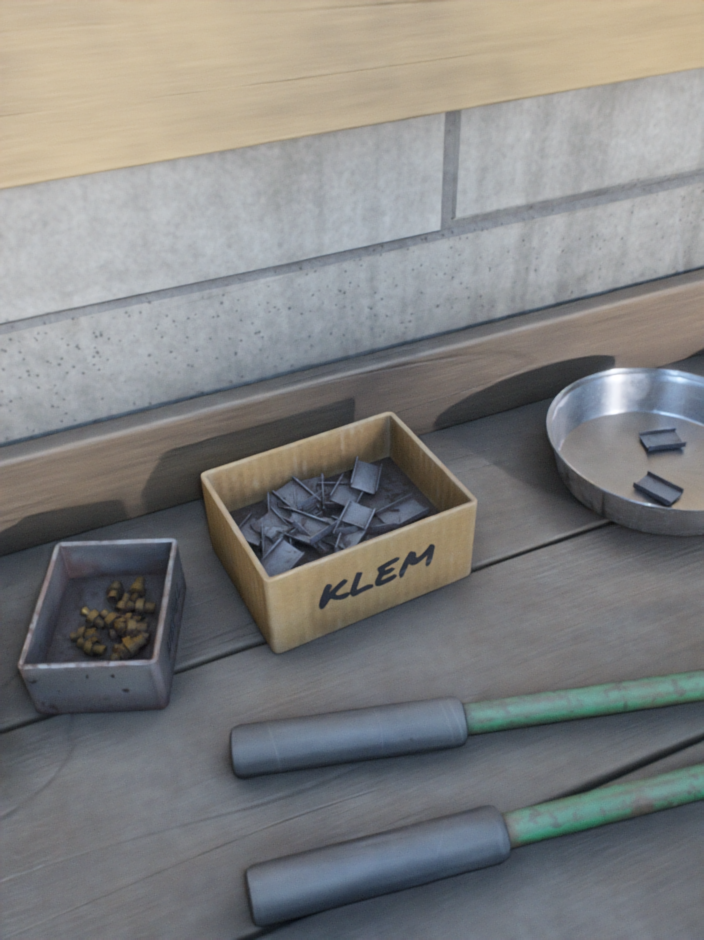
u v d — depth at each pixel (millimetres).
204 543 565
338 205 534
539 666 485
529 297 639
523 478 606
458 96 485
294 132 460
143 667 445
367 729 429
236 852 409
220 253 522
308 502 538
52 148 418
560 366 659
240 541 480
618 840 408
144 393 559
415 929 381
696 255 681
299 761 427
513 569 541
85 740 456
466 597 524
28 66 394
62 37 393
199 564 551
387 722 432
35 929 385
